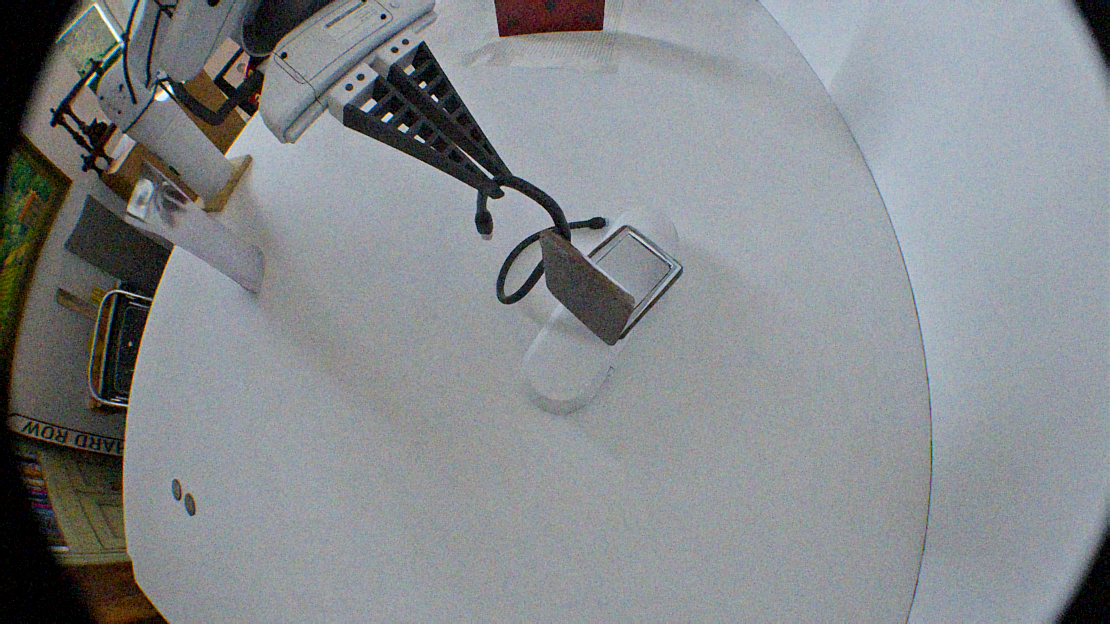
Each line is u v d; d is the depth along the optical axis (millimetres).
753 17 647
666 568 232
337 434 267
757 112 452
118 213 580
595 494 259
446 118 162
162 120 209
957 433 218
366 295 323
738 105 455
